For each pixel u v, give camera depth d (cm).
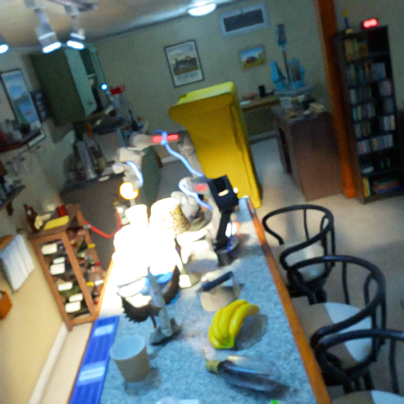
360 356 158.2
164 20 657.3
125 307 136.8
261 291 160.6
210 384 124.6
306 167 483.9
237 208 231.3
